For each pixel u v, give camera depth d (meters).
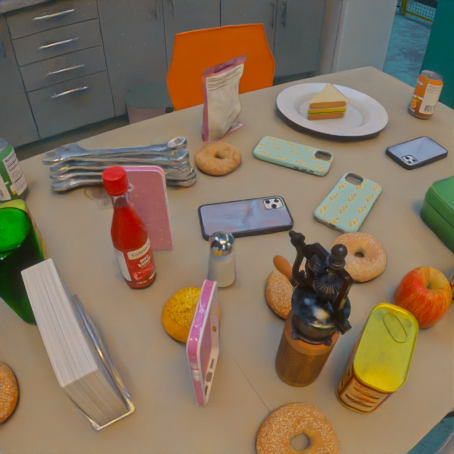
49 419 0.369
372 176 0.694
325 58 2.607
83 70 1.766
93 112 1.947
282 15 2.126
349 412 0.385
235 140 0.773
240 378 0.417
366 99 0.886
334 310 0.308
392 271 0.530
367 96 0.895
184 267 0.533
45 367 0.415
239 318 0.475
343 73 1.061
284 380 0.409
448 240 0.555
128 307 0.483
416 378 0.410
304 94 0.902
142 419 0.379
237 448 0.359
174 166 0.624
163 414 0.384
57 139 1.997
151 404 0.392
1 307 0.473
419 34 4.096
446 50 1.919
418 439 0.356
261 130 0.804
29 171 0.698
